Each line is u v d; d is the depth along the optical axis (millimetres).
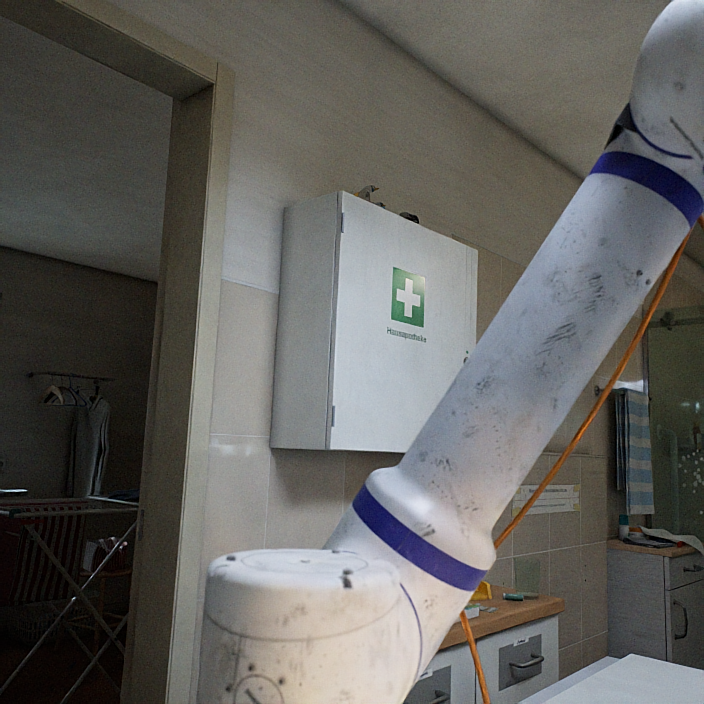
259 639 488
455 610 685
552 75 2174
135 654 1433
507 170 2493
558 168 2807
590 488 2688
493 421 671
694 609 2840
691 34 543
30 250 4504
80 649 3987
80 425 4621
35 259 4587
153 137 2740
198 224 1490
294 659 482
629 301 676
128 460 4991
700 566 2852
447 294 1814
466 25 1940
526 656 1626
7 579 2746
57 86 2384
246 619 493
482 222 2344
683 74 551
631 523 3147
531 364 668
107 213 3690
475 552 668
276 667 482
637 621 2710
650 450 3082
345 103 1854
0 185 3356
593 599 2643
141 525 1508
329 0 1831
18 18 1326
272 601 489
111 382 4929
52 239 4228
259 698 481
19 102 2513
